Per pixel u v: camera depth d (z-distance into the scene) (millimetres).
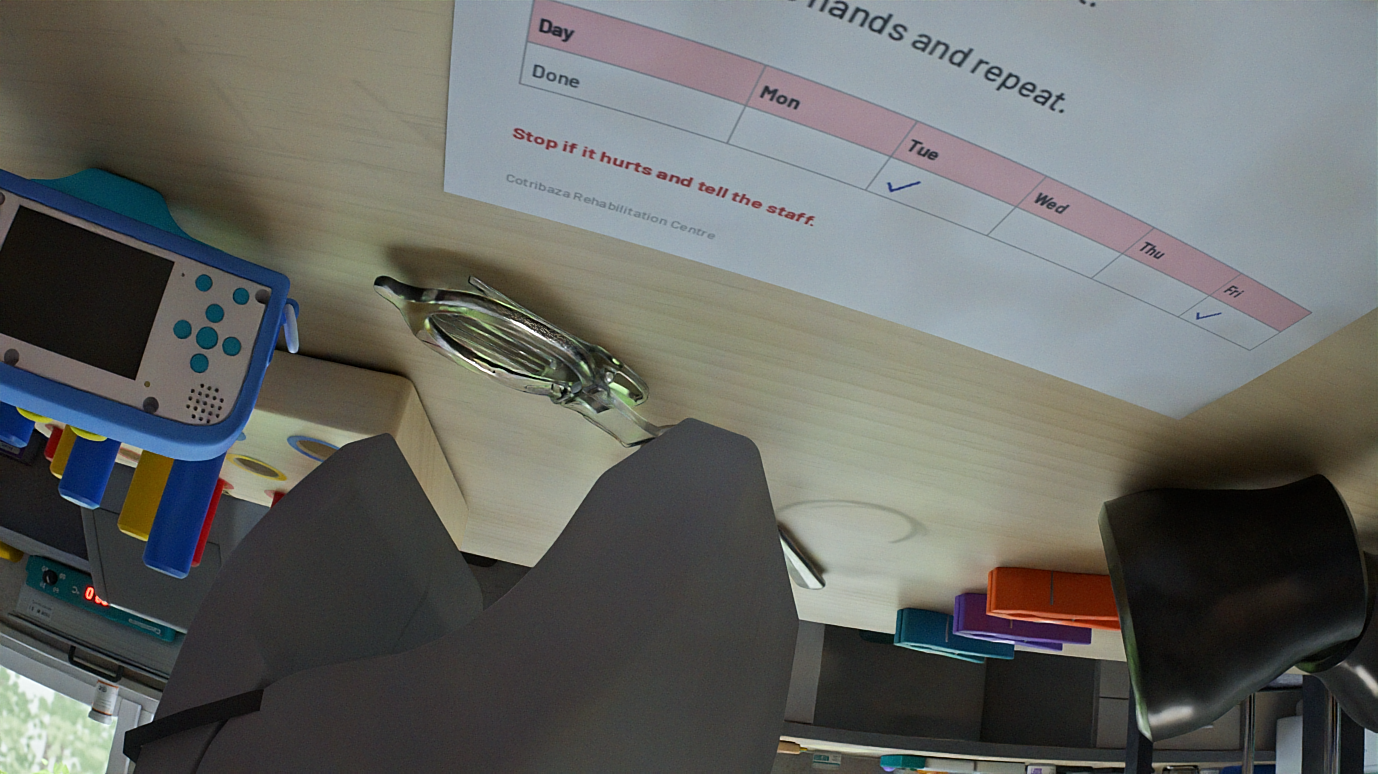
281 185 189
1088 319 180
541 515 420
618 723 111
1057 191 145
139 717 1844
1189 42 106
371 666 116
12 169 196
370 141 169
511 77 146
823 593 475
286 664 137
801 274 188
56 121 173
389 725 106
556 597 120
